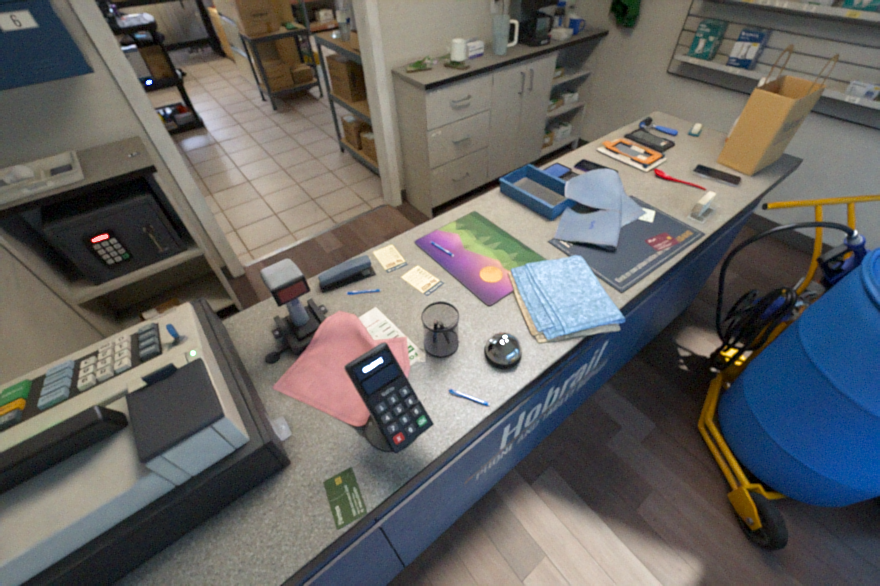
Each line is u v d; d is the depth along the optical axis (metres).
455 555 1.368
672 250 1.069
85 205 1.554
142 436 0.523
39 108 1.466
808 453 1.215
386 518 0.821
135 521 0.540
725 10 2.193
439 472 0.874
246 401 0.665
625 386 1.813
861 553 1.350
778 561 1.339
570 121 3.328
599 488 1.510
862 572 1.314
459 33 2.401
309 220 2.765
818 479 1.242
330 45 2.682
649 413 1.719
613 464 1.571
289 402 0.777
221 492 0.612
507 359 0.801
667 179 1.322
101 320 1.784
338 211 2.835
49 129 1.515
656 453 1.599
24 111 1.447
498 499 1.489
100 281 1.661
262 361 0.845
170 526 0.581
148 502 0.551
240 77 4.908
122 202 1.564
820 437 1.163
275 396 0.787
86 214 1.510
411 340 0.877
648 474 1.542
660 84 2.654
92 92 1.532
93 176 1.453
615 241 1.066
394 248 1.101
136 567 0.585
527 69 2.497
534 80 2.594
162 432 0.527
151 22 3.235
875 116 1.928
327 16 6.318
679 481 1.522
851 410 1.065
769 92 1.195
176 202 1.696
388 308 0.945
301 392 0.790
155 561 0.596
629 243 1.093
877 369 0.987
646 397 1.772
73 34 1.333
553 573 1.327
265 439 0.618
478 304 0.949
